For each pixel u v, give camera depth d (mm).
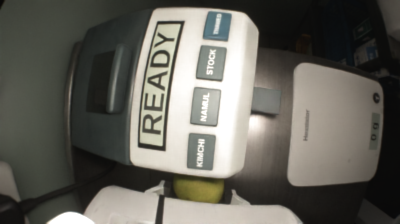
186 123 102
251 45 110
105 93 97
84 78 98
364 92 171
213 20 92
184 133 103
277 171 208
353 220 209
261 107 142
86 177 162
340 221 210
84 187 155
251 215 128
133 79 96
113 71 80
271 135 204
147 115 98
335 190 206
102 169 201
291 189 210
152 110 98
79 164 150
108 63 95
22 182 52
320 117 180
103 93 98
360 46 442
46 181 94
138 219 89
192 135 100
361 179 184
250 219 122
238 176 212
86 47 95
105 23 92
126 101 97
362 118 175
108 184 213
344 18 333
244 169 211
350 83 172
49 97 101
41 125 91
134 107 97
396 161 986
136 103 97
